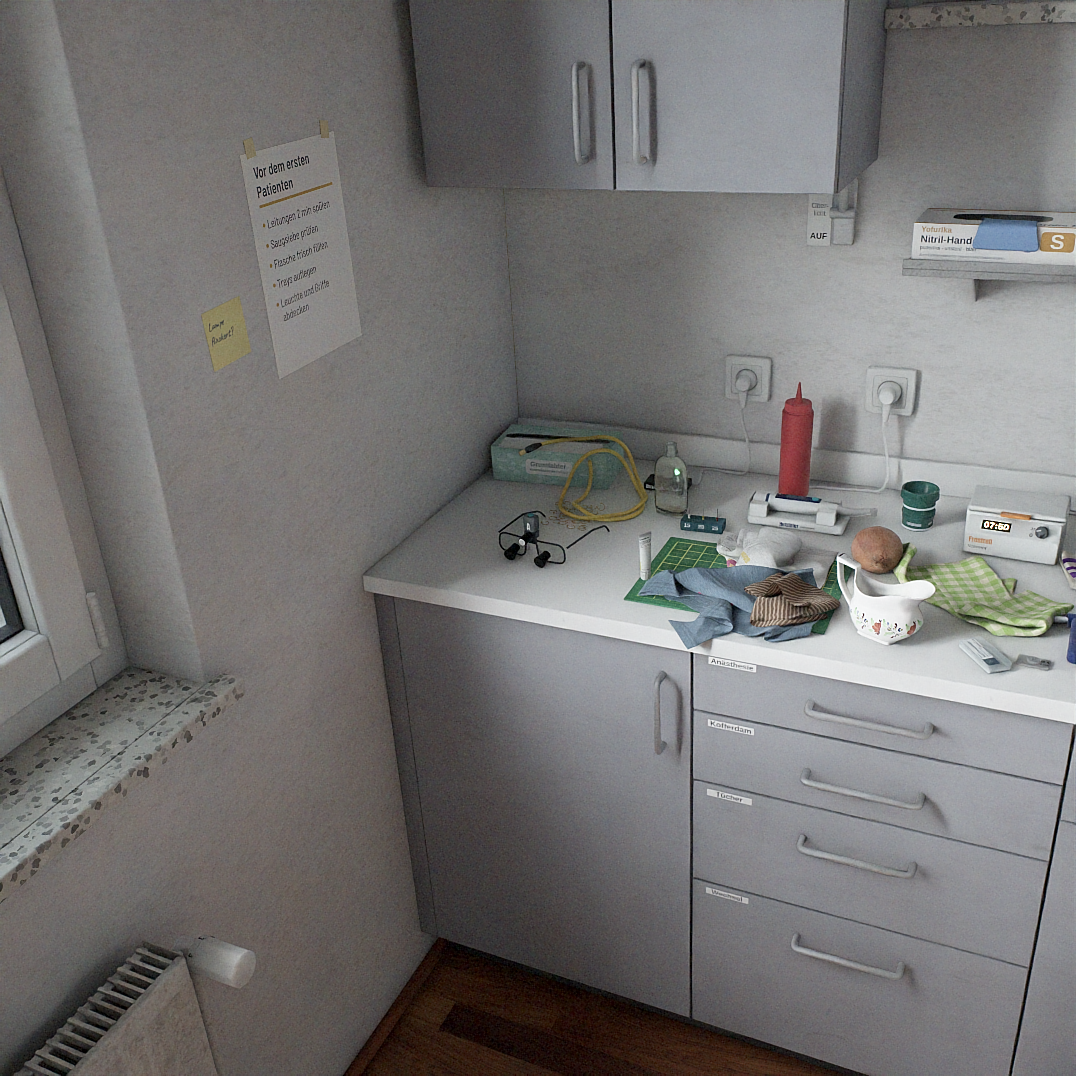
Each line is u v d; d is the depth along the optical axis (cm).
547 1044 205.5
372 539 183.1
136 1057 133.5
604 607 167.7
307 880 179.6
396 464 186.7
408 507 192.2
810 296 192.4
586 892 194.1
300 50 149.8
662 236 198.8
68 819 126.3
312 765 176.3
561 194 203.4
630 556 182.0
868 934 172.0
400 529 190.8
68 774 133.8
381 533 185.4
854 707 155.8
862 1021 180.1
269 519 157.7
